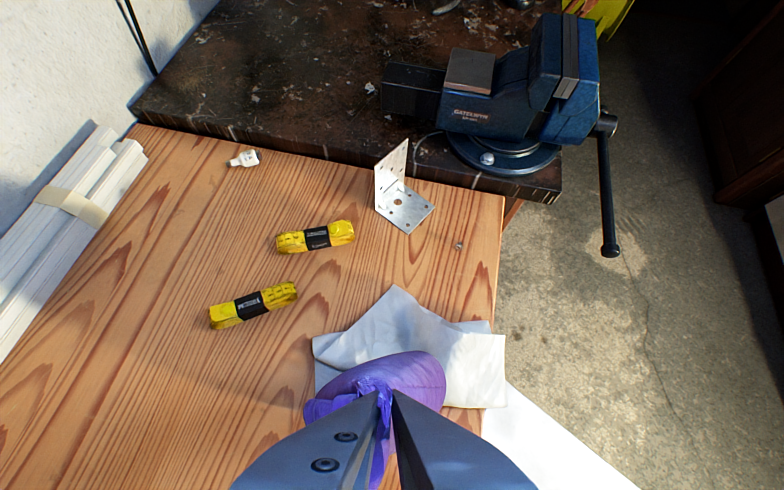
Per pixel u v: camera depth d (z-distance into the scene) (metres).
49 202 0.394
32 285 0.375
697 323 1.158
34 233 0.377
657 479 0.951
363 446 0.093
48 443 0.330
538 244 1.282
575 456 0.465
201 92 0.521
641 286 1.215
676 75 1.754
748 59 1.372
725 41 1.898
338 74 0.548
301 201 0.465
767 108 1.244
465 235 0.447
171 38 0.561
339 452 0.076
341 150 0.478
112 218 0.445
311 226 0.447
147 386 0.355
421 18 0.624
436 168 0.467
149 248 0.427
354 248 0.434
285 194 0.469
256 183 0.477
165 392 0.353
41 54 0.391
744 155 1.297
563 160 1.474
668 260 1.265
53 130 0.420
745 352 1.118
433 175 0.480
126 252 0.424
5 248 0.368
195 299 0.399
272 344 0.378
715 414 1.030
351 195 0.471
